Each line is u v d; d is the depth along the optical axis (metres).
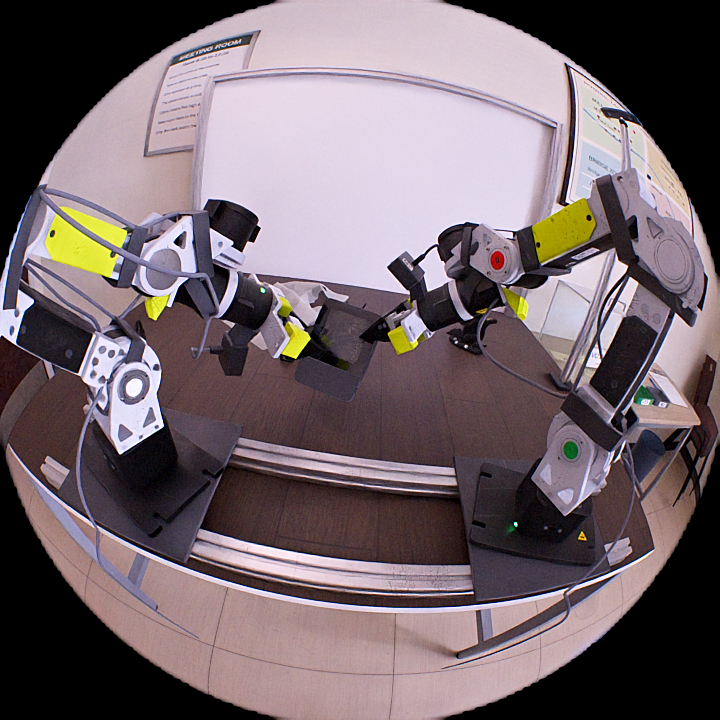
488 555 0.291
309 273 1.042
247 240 0.333
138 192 1.091
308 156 0.847
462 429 0.524
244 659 0.661
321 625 0.846
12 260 0.093
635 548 0.296
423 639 0.820
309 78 0.706
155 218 0.270
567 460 0.262
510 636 0.541
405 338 0.390
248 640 0.737
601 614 0.737
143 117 0.890
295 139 0.818
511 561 0.283
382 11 0.647
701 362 1.320
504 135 0.761
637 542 0.305
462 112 0.740
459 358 0.733
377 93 0.731
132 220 1.159
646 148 0.745
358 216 0.939
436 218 0.925
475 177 0.846
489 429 0.531
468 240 0.353
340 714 0.488
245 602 0.869
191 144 0.991
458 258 0.388
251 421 0.474
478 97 0.684
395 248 0.984
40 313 0.149
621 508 0.376
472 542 0.301
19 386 1.149
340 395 0.471
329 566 0.275
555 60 0.640
